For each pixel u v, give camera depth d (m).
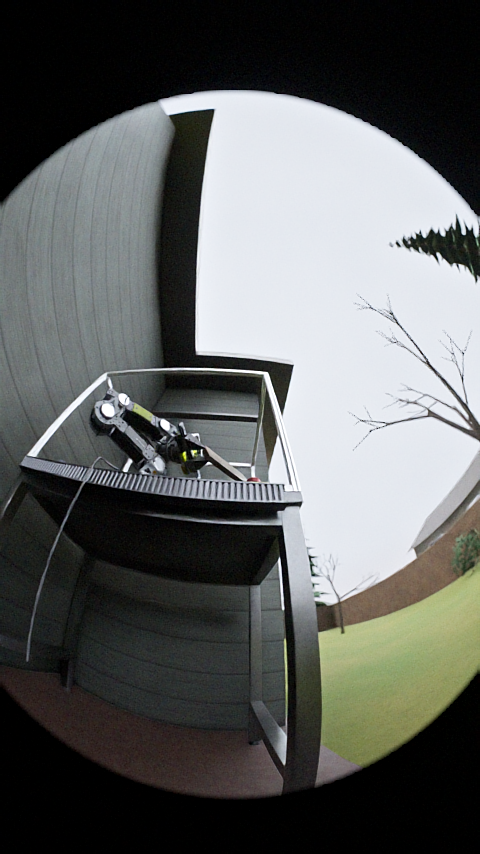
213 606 0.746
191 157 0.566
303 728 0.080
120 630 0.570
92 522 0.516
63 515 0.529
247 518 0.364
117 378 1.147
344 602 8.384
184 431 0.607
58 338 0.546
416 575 4.207
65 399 0.677
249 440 1.642
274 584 0.841
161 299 1.604
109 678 0.363
